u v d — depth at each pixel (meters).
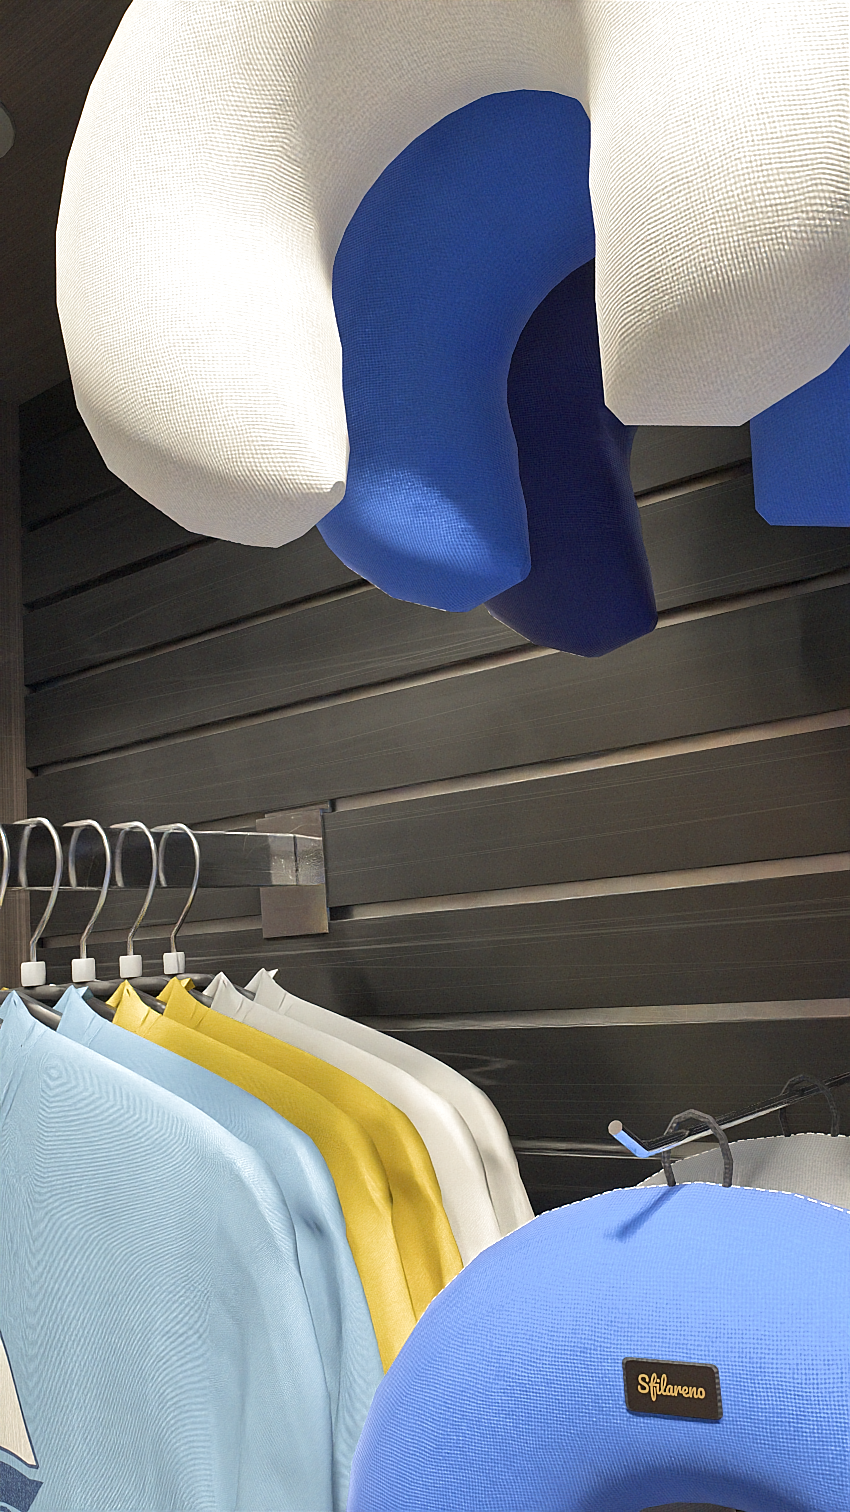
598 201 0.318
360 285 0.458
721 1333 0.351
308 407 0.372
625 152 0.300
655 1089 0.683
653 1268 0.370
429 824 0.796
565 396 0.544
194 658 0.949
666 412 0.323
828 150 0.278
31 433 1.111
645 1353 0.358
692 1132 0.401
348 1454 0.496
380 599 0.837
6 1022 0.581
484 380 0.472
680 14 0.287
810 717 0.659
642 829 0.702
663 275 0.298
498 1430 0.378
